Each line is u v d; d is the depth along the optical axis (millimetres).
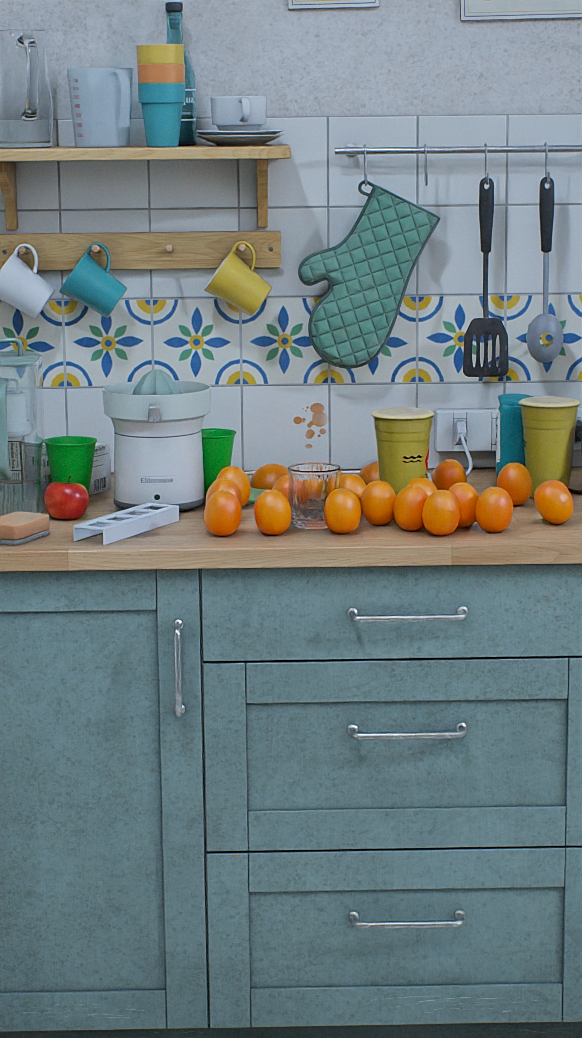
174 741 3011
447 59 3409
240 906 3065
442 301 3478
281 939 3083
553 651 2994
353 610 2972
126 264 3440
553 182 3383
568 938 3084
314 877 3058
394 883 3062
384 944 3087
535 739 3027
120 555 2933
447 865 3058
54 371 3490
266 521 2993
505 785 3040
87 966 3086
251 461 3529
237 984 3090
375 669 2995
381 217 3382
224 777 3024
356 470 3533
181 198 3437
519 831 3049
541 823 3047
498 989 3099
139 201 3437
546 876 3064
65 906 3066
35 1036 3171
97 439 3516
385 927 3041
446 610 2979
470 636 2987
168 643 2981
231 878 3056
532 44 3406
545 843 3054
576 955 3090
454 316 3483
